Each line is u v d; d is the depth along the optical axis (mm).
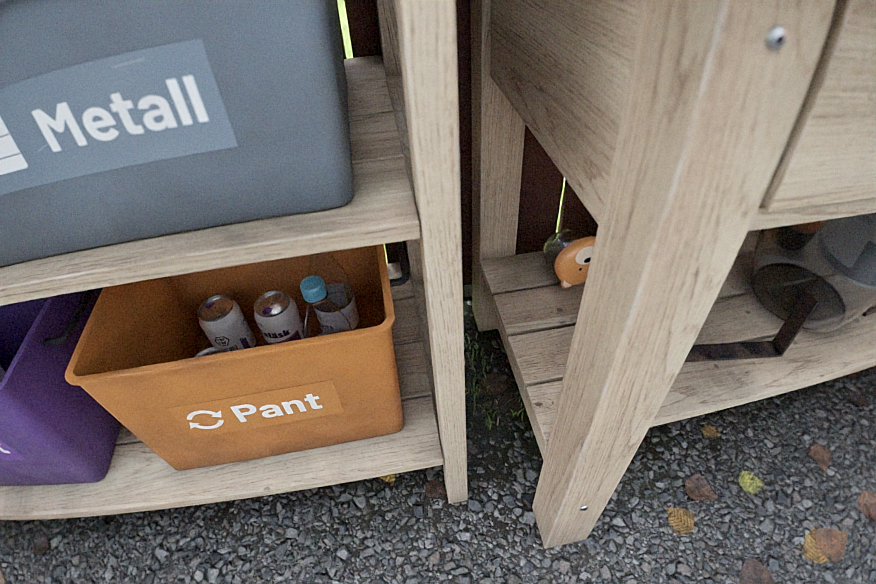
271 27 265
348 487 767
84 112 272
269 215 360
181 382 489
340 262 786
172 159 310
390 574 666
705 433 803
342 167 346
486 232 817
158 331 661
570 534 652
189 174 321
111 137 288
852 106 221
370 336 497
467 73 711
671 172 244
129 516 729
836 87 211
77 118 274
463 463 647
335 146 331
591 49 332
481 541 696
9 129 265
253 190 341
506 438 821
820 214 290
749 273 800
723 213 266
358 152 440
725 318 726
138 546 693
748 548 656
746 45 195
